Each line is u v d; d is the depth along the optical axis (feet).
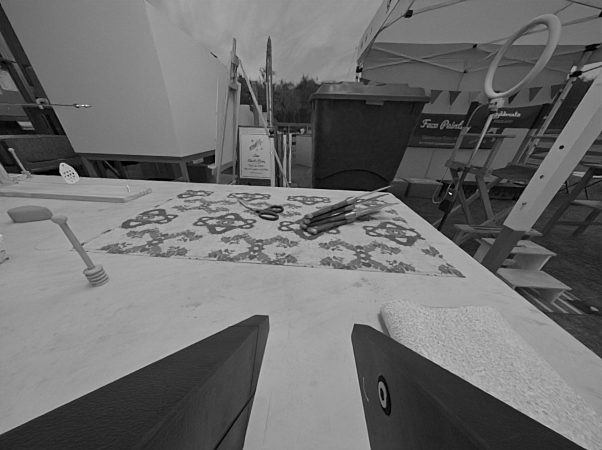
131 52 4.085
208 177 9.125
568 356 0.672
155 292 0.864
